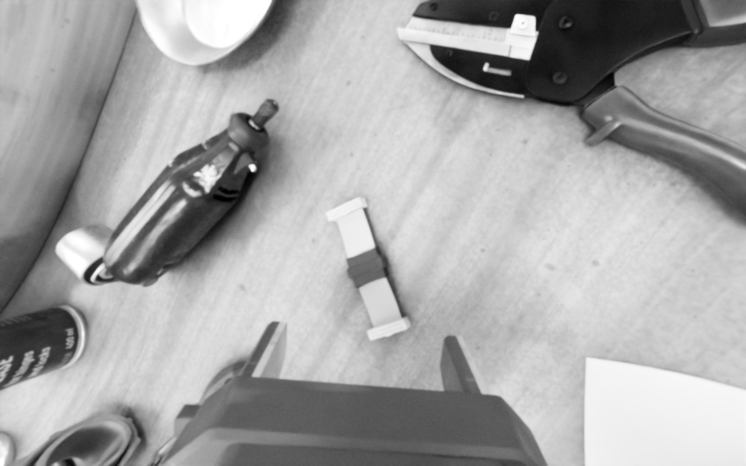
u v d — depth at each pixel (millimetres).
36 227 426
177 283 368
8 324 385
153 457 362
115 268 321
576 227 239
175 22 338
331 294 305
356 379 296
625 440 229
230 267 343
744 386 213
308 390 126
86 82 385
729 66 214
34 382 441
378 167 289
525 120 250
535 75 236
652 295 224
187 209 296
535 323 248
